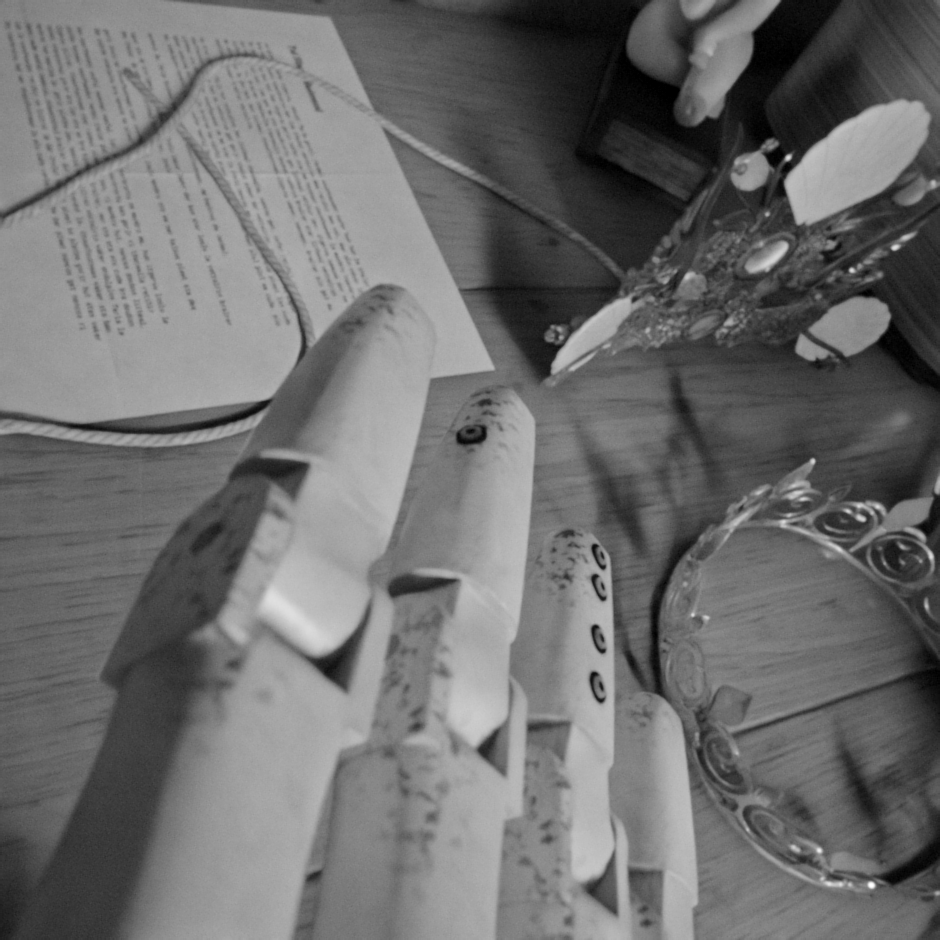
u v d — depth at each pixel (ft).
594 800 0.261
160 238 1.115
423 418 1.125
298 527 0.183
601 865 0.253
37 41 1.216
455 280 1.283
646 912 0.267
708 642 1.108
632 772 0.309
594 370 1.294
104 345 1.003
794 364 1.489
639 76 1.565
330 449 0.202
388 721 0.205
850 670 1.174
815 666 1.154
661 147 1.517
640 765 0.310
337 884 0.180
